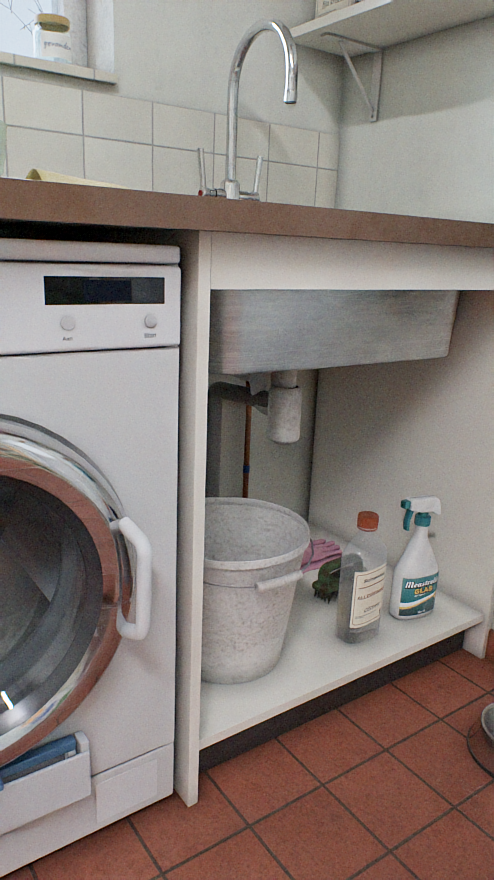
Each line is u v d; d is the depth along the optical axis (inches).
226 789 42.45
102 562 32.00
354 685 51.04
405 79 57.28
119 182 53.02
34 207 25.48
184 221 29.25
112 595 32.62
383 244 38.51
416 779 43.90
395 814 41.08
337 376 67.77
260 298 39.35
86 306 29.85
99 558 31.85
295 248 34.95
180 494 36.44
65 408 30.65
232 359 39.70
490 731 47.70
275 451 70.22
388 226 36.35
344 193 64.96
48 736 34.65
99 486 30.87
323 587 57.01
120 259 30.32
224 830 39.44
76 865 36.83
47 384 29.88
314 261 35.90
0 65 46.40
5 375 28.70
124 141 52.43
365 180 62.51
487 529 55.17
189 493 35.58
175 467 35.00
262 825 39.90
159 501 34.96
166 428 34.07
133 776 38.82
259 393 54.27
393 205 60.14
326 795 42.30
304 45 58.83
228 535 52.64
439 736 47.95
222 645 44.46
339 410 68.18
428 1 47.58
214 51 55.18
